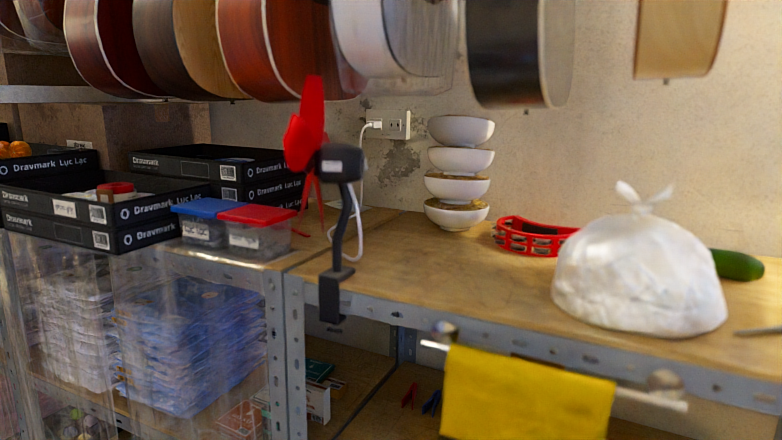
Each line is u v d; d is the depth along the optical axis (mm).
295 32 917
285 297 893
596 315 687
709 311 638
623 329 674
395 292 801
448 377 710
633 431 1176
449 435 733
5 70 1418
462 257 976
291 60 912
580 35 1090
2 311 1366
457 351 700
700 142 1035
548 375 647
